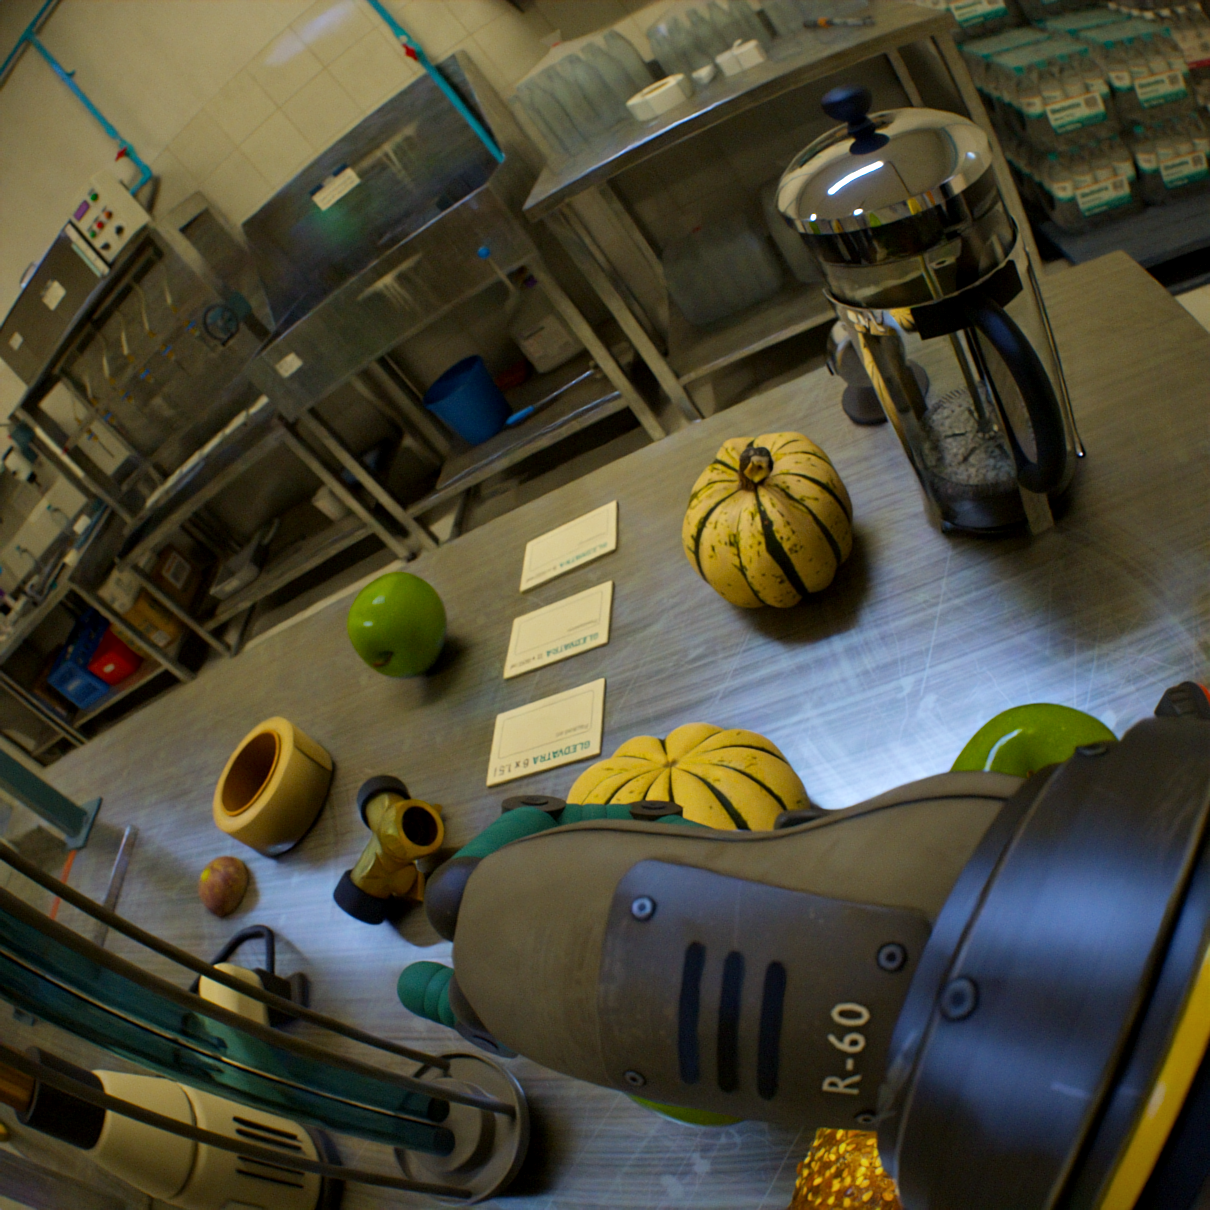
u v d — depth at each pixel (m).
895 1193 0.191
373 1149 0.352
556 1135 0.312
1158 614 0.306
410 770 0.551
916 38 1.201
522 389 2.456
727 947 0.083
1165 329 0.397
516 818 0.145
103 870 0.767
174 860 0.675
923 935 0.073
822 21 1.455
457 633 0.627
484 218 1.687
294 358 1.970
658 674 0.475
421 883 0.461
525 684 0.539
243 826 0.546
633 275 2.395
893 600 0.409
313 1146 0.351
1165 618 0.303
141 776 0.852
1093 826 0.054
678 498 0.575
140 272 2.342
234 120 1.958
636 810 0.158
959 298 0.288
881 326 0.318
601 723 0.472
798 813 0.103
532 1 1.732
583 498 0.648
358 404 2.792
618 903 0.093
